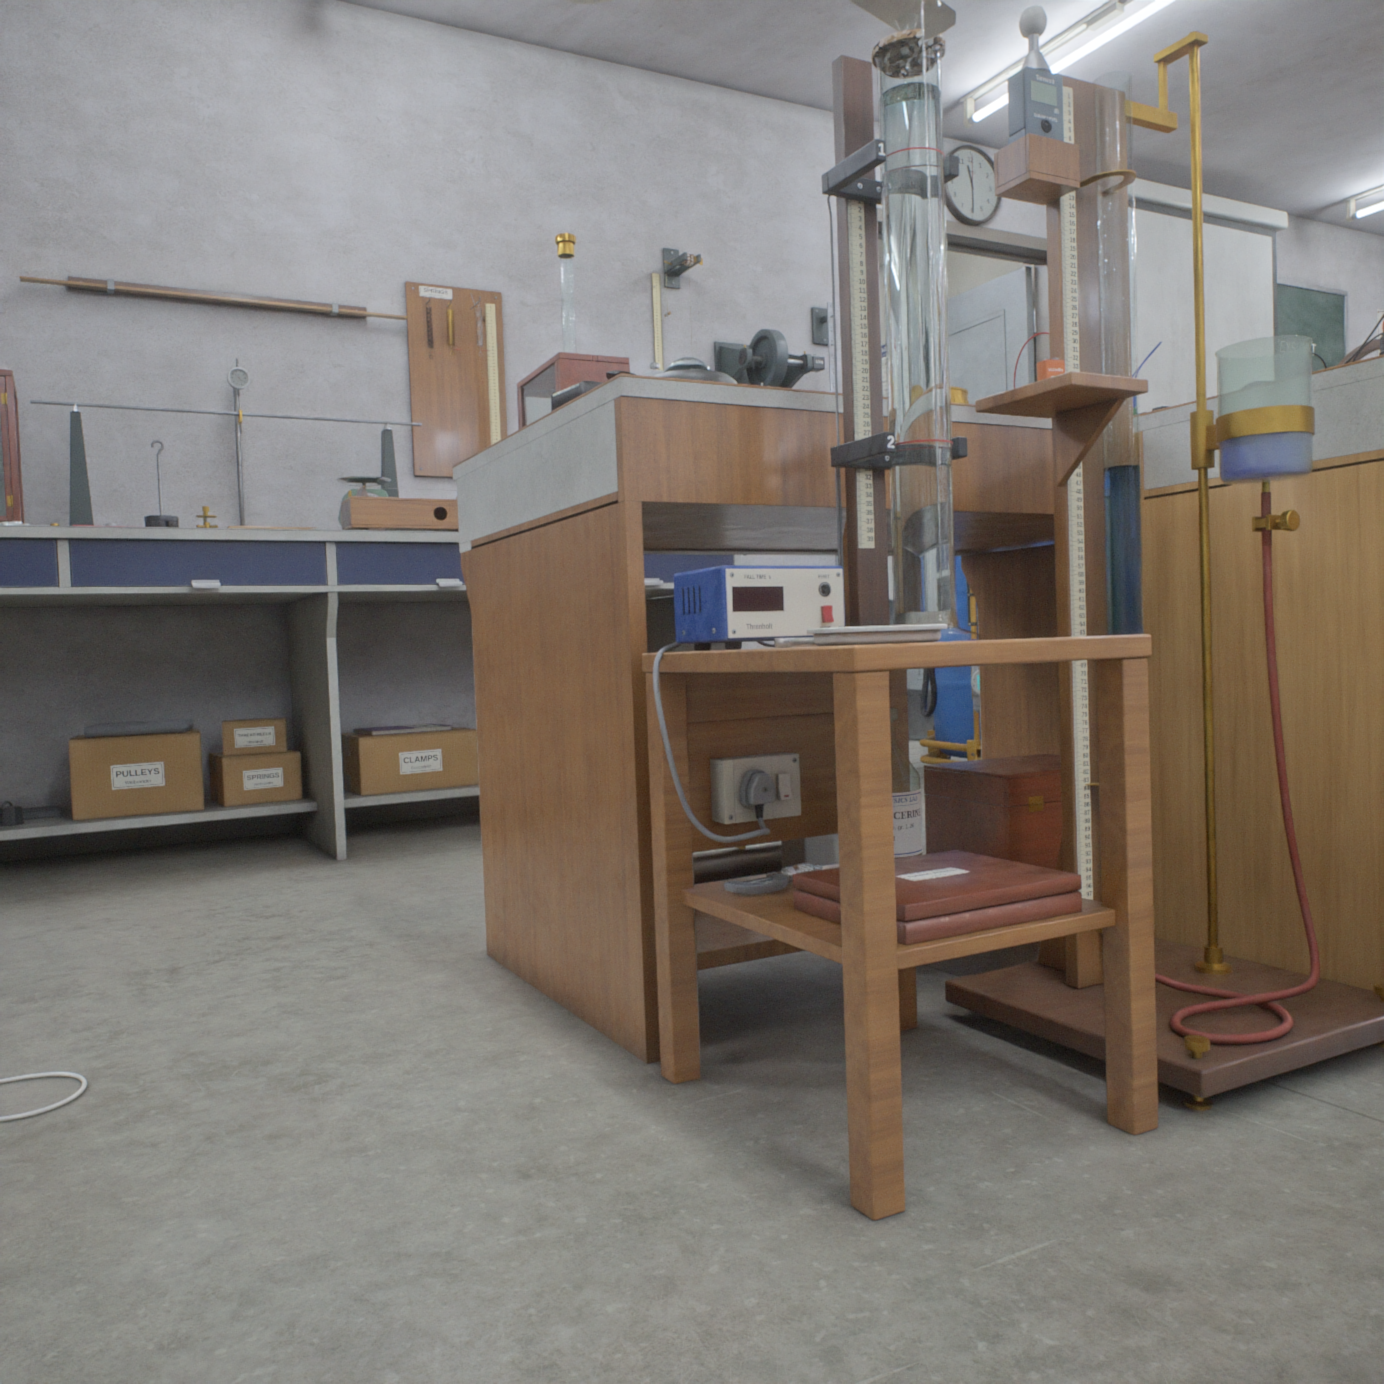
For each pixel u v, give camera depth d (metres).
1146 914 1.101
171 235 3.149
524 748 1.653
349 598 3.143
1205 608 1.437
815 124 4.130
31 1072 1.390
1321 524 1.433
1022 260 4.731
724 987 1.632
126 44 3.092
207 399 3.198
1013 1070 1.277
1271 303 5.113
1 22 2.956
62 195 3.026
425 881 2.499
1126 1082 1.103
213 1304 0.867
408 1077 1.325
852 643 1.006
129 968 1.860
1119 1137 1.097
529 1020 1.517
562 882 1.547
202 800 2.937
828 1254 0.906
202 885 2.550
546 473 1.525
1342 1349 0.762
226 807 2.972
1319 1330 0.784
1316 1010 1.289
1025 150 1.300
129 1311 0.862
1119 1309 0.817
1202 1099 1.160
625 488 1.316
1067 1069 1.274
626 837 1.357
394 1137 1.160
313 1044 1.453
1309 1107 1.149
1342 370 1.400
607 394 1.342
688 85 3.888
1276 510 1.486
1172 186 4.761
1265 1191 0.981
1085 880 1.399
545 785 1.586
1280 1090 1.194
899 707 1.411
